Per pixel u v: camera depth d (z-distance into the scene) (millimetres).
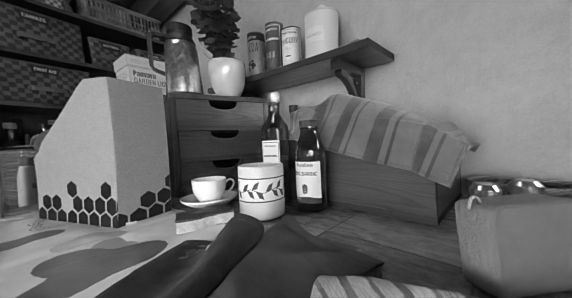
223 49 852
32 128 1425
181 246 410
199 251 387
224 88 866
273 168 518
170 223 538
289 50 890
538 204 290
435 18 723
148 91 596
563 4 596
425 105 742
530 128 624
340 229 457
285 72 831
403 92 777
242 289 245
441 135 453
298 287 265
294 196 687
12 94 1190
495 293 279
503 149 650
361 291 230
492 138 660
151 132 598
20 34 1195
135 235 486
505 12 643
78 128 572
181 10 1592
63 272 378
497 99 652
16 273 395
